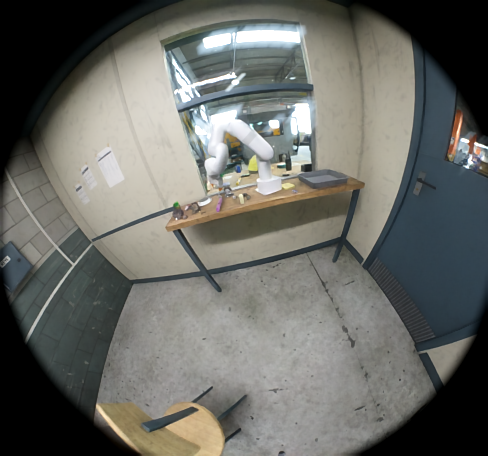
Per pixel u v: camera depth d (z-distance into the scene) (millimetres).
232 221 1086
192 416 213
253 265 1468
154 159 700
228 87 11365
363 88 474
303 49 375
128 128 529
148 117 530
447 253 267
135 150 629
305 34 284
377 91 395
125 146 591
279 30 530
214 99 593
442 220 296
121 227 946
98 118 404
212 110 13000
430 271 376
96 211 794
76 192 629
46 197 423
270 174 742
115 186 728
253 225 1138
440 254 314
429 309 331
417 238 485
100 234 942
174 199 898
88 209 757
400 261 639
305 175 879
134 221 939
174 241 1132
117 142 555
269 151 574
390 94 328
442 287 273
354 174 936
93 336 600
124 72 292
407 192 516
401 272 625
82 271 773
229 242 1220
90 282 836
